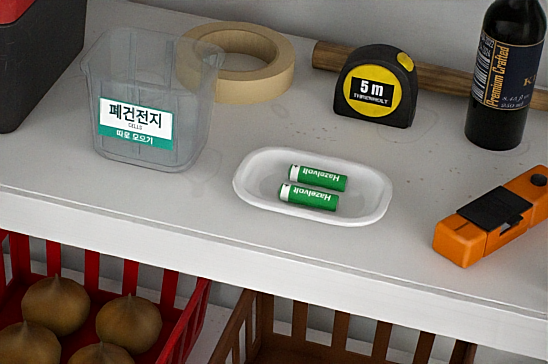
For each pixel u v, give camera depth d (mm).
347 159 1239
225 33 1362
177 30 1404
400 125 1282
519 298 1098
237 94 1293
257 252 1124
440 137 1279
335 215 1163
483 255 1134
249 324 1515
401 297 1107
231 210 1165
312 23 1430
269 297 1549
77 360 1470
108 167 1202
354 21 1416
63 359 1539
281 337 1570
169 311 1596
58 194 1166
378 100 1270
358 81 1265
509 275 1121
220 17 1457
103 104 1169
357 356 1554
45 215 1165
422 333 1516
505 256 1140
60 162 1203
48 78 1280
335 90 1282
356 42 1428
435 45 1405
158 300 1638
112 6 1435
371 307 1121
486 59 1222
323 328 1645
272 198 1176
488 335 1103
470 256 1114
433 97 1335
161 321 1550
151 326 1531
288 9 1429
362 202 1180
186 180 1195
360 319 1622
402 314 1116
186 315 1451
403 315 1116
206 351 1572
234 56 1371
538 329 1086
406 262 1125
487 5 1365
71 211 1155
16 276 1622
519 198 1158
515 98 1233
